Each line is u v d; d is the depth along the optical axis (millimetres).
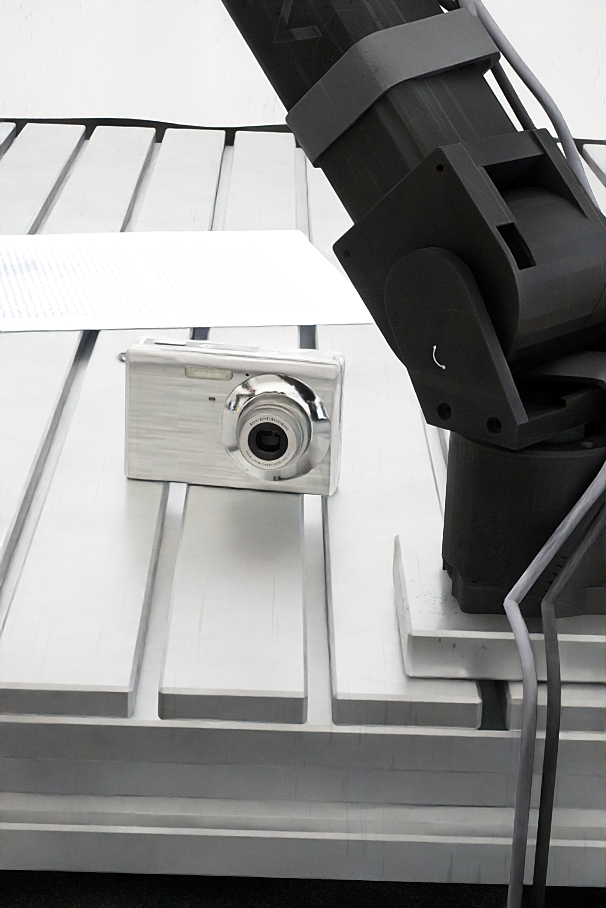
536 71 1623
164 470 819
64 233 1241
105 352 997
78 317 1055
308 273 1166
